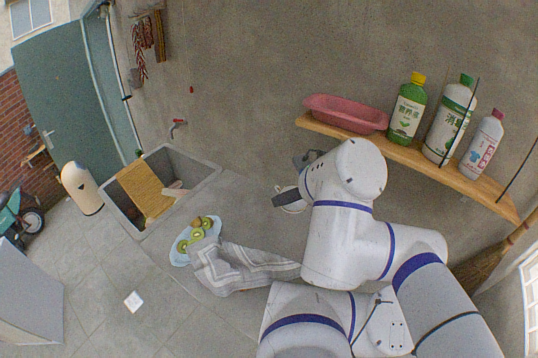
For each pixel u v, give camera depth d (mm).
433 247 234
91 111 1633
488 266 423
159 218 826
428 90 381
